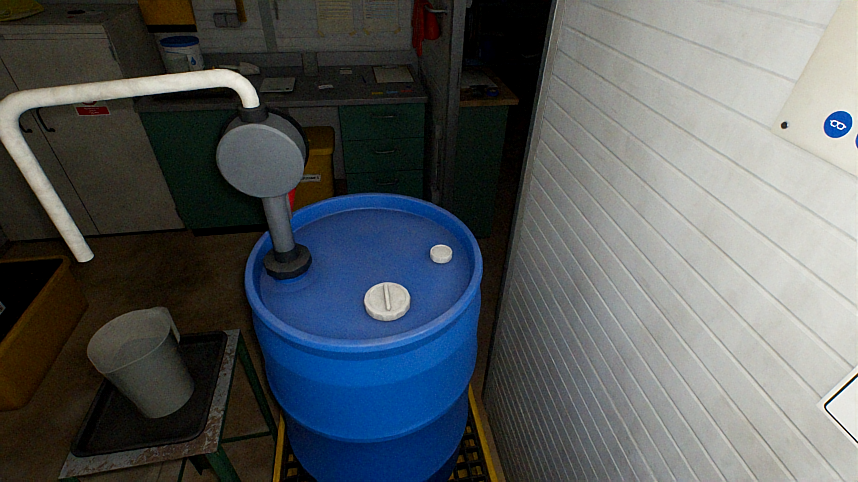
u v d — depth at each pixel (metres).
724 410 0.544
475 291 0.791
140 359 1.075
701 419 0.584
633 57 0.661
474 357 0.971
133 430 0.931
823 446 0.426
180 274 2.362
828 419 0.419
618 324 0.763
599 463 0.871
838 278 0.399
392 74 2.533
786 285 0.450
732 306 0.519
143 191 2.404
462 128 2.213
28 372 1.736
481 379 1.888
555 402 1.063
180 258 2.468
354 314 0.774
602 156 0.768
